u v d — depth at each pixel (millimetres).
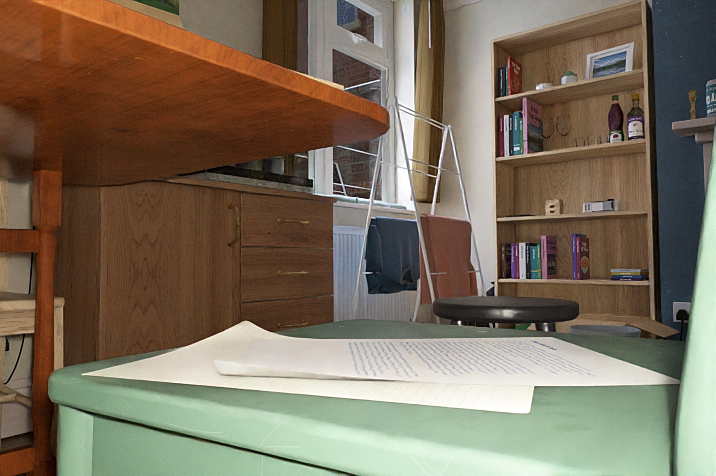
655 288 2594
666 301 2471
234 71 526
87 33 438
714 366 180
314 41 3135
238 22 2454
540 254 2937
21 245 1042
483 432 248
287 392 323
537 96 3017
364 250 2433
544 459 214
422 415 276
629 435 243
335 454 256
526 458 216
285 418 276
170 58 492
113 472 372
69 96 603
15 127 740
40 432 1056
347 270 2851
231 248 1848
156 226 1632
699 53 2422
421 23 3528
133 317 1566
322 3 3169
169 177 1658
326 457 259
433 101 3513
